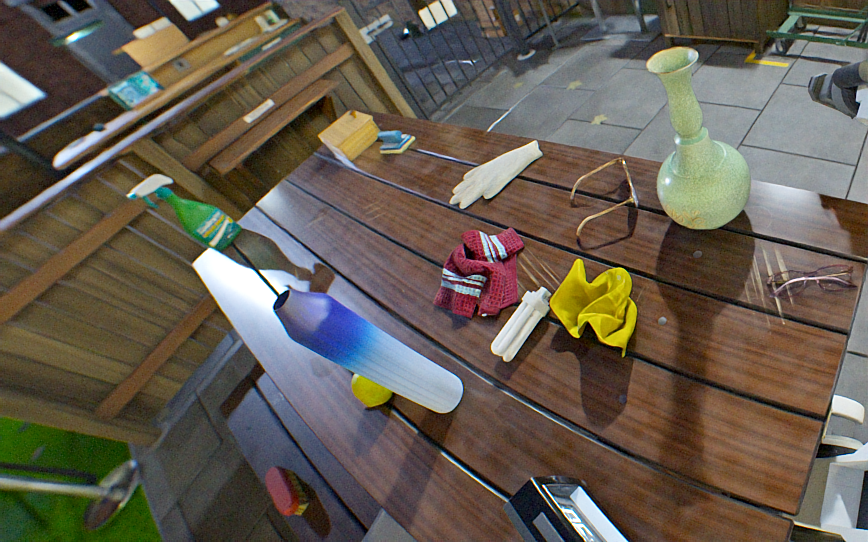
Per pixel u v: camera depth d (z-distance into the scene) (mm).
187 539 665
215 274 612
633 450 476
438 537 371
